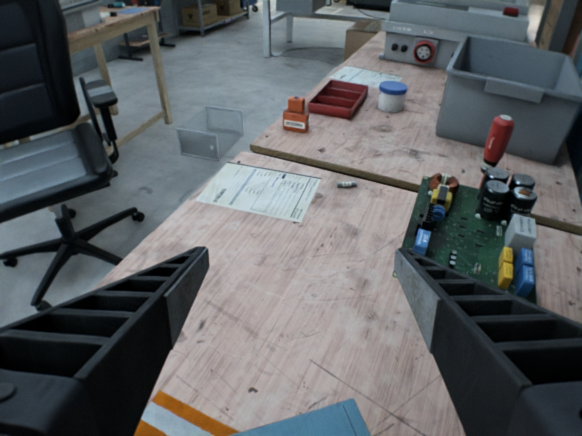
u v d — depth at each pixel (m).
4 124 1.417
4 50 1.315
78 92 3.327
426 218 0.491
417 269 0.124
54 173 1.322
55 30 1.357
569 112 0.763
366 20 3.953
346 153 0.869
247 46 4.355
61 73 1.433
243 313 0.530
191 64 3.858
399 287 0.567
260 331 0.508
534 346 0.074
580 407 0.055
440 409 0.424
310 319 0.524
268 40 3.878
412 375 0.458
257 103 3.061
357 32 3.583
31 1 1.296
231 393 0.440
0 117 1.397
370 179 0.818
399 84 1.031
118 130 2.713
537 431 0.055
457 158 0.859
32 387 0.059
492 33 1.218
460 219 0.543
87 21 1.914
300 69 3.713
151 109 2.990
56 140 1.517
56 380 0.062
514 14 1.198
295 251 0.626
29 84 1.414
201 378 0.454
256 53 4.134
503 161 0.853
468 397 0.081
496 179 0.538
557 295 0.551
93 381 0.066
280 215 0.696
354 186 0.768
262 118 2.845
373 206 0.719
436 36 1.285
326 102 1.068
